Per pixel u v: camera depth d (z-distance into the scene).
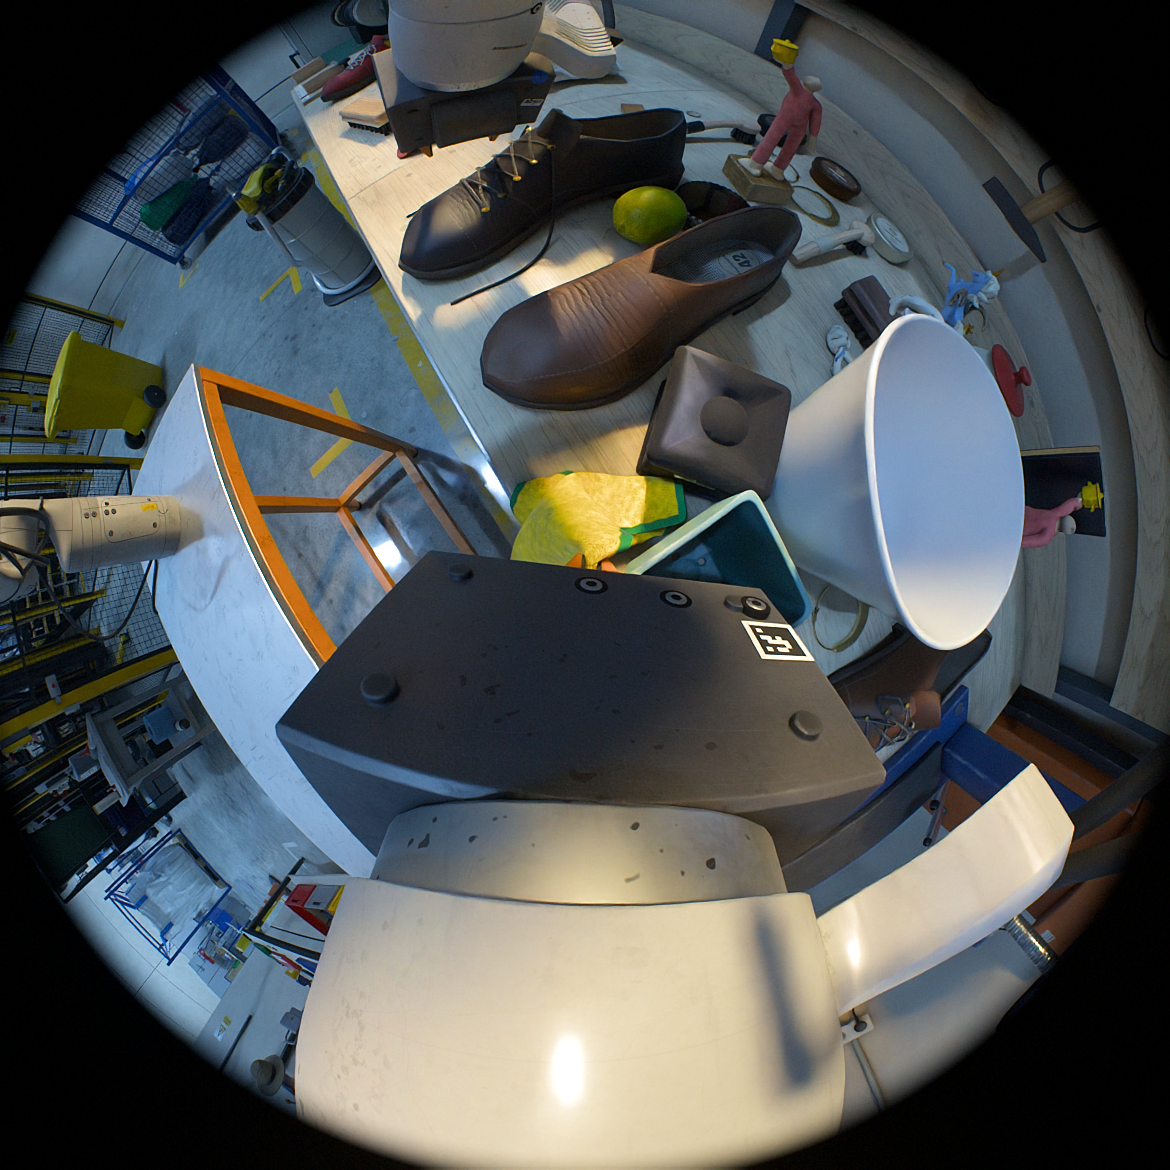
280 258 0.950
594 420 0.255
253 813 1.429
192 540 0.285
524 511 0.261
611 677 0.057
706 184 0.194
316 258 0.733
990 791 0.178
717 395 0.191
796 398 0.250
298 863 1.392
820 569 0.188
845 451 0.122
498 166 0.162
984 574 0.130
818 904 0.703
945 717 0.279
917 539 0.195
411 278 0.234
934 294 0.220
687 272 0.215
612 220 0.226
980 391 0.107
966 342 0.092
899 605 0.111
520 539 0.236
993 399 0.101
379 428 1.110
